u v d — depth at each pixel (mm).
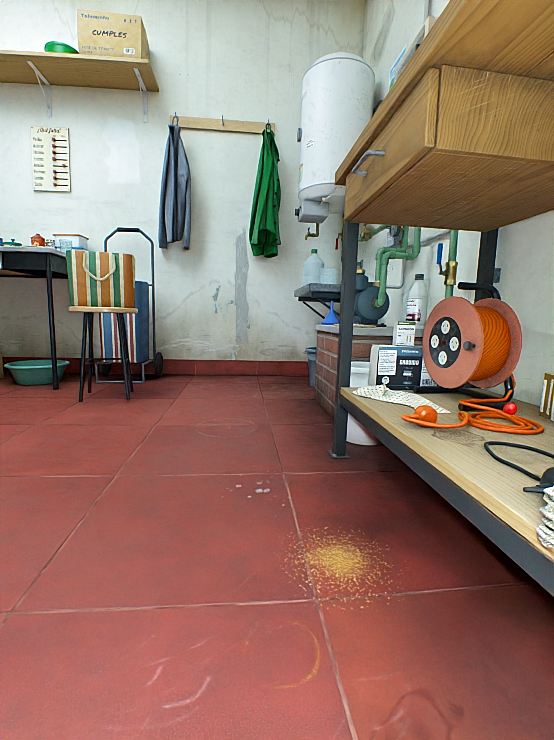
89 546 645
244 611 514
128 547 648
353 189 894
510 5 413
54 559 606
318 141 1951
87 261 1585
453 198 759
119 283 1643
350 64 1860
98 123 2254
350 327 1052
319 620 501
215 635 472
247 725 364
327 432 1349
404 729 363
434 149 546
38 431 1255
